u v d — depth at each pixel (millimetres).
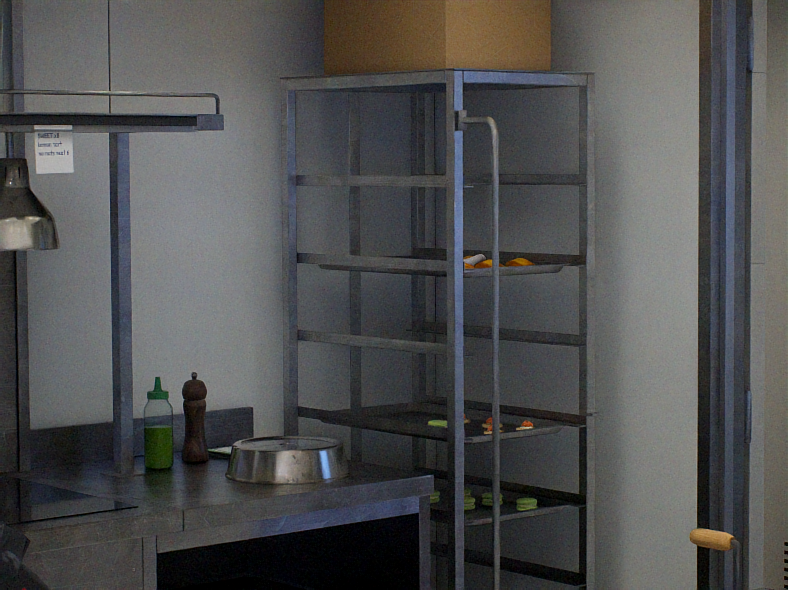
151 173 4311
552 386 4555
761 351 4299
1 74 4070
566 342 4341
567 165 4487
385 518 4113
